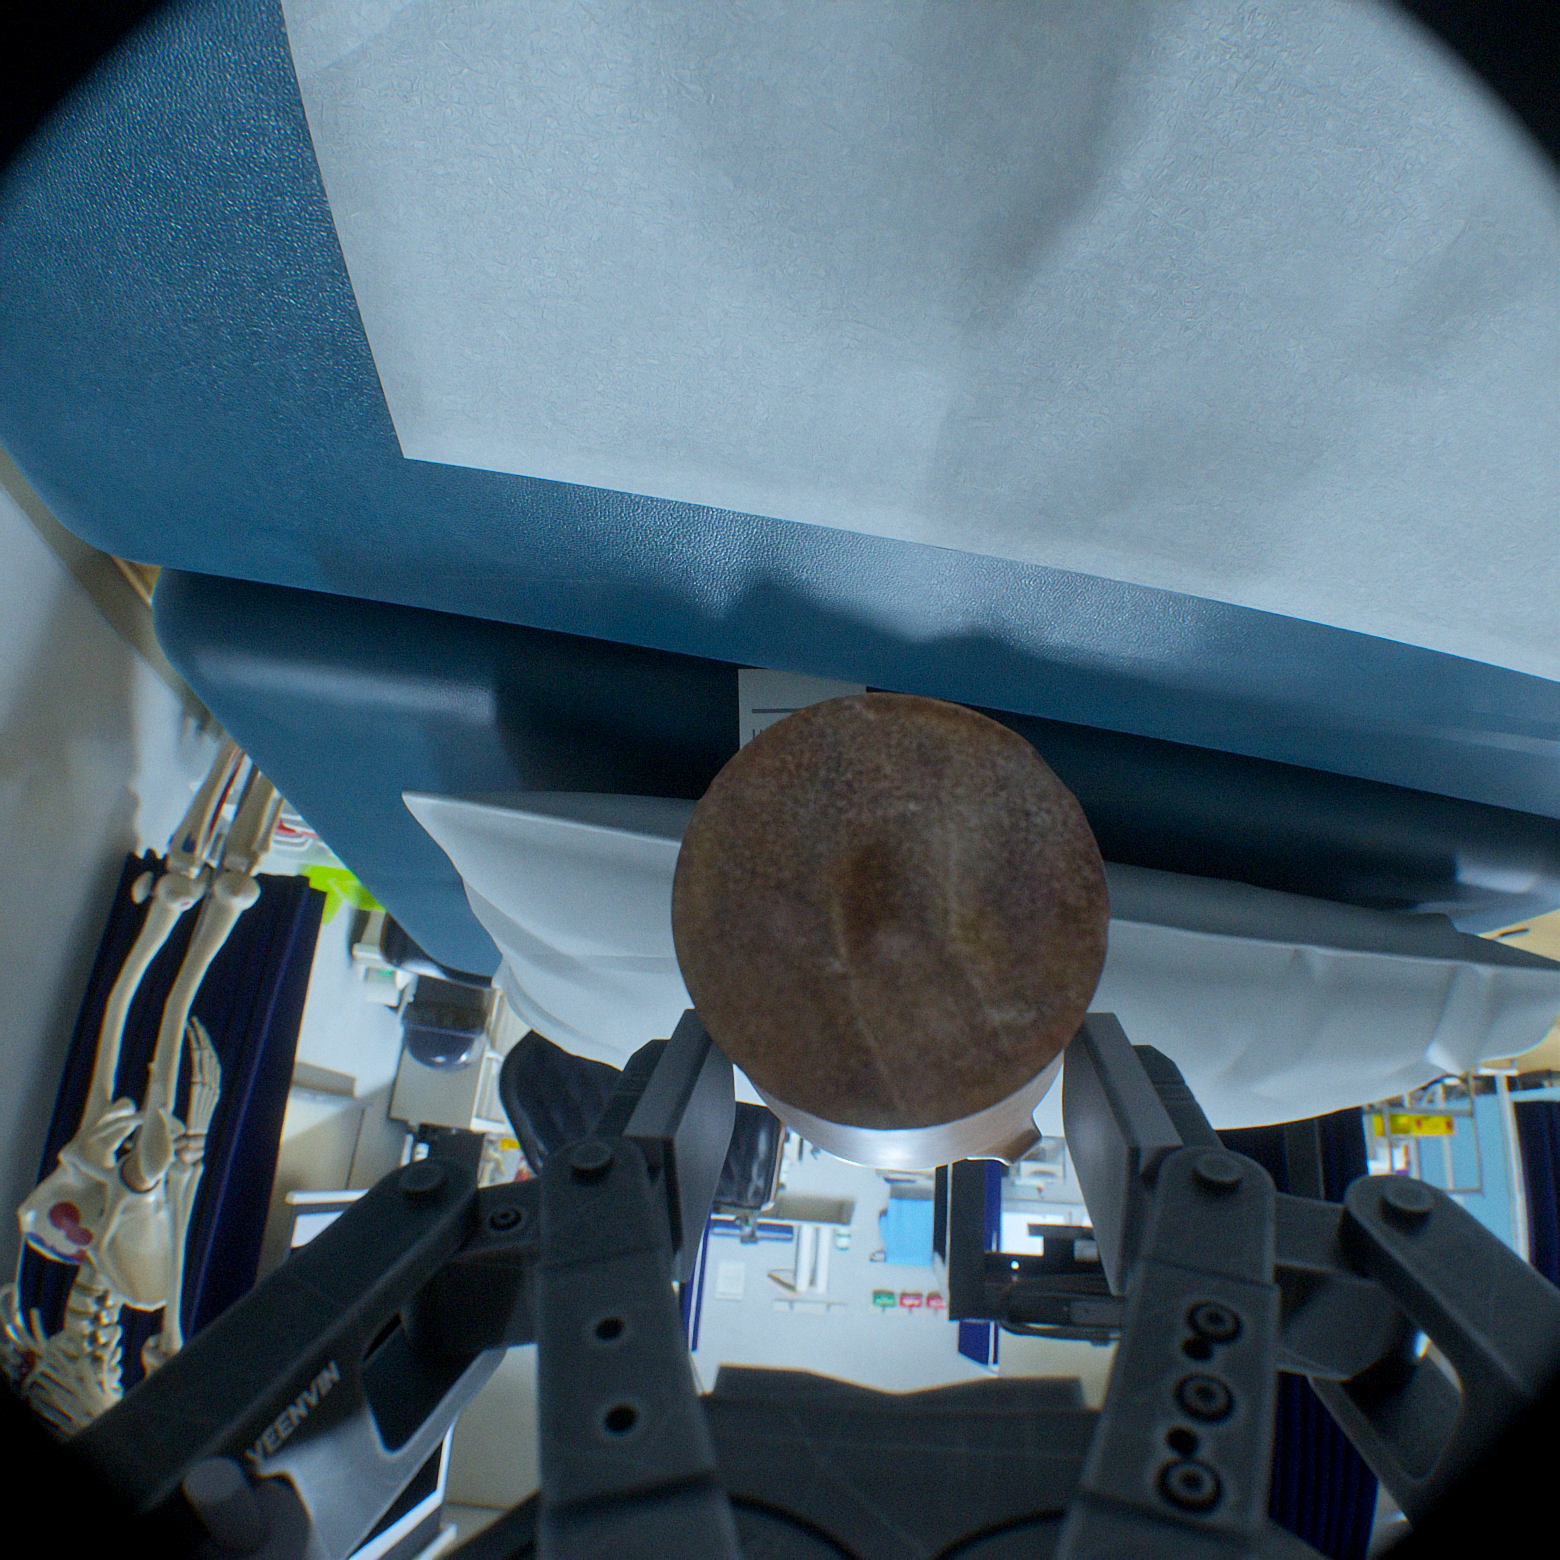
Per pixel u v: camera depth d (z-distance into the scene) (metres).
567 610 0.244
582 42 0.108
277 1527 0.058
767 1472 0.059
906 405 0.164
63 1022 1.469
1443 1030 0.357
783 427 0.172
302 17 0.103
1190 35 0.099
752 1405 0.065
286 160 0.127
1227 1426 0.053
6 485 1.127
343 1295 0.076
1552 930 2.662
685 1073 0.117
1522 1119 3.661
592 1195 0.091
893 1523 0.054
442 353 0.161
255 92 0.116
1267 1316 0.063
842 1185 7.060
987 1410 0.064
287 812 1.844
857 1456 0.060
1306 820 0.349
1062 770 0.333
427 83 0.114
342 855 0.498
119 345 0.163
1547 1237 3.371
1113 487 0.178
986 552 0.202
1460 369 0.138
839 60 0.108
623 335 0.155
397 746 0.340
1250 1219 0.080
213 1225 1.383
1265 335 0.140
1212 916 0.339
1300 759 0.286
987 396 0.160
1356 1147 1.898
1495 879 0.373
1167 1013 0.325
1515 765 0.271
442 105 0.117
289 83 0.115
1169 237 0.126
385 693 0.307
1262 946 0.336
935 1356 6.634
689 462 0.184
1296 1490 1.509
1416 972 0.345
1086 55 0.104
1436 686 0.235
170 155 0.124
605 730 0.318
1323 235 0.121
